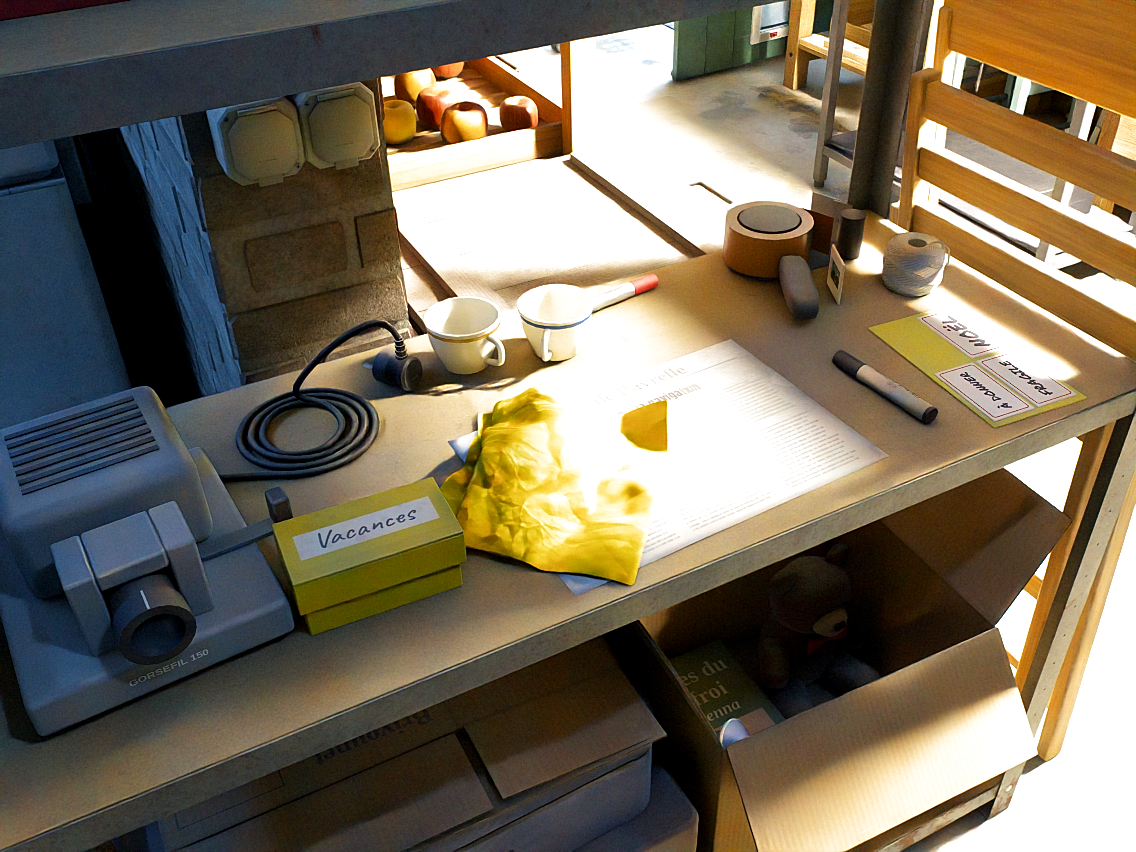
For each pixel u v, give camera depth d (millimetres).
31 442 845
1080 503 1268
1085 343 1149
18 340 1534
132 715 785
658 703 1340
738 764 1196
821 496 961
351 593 830
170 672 789
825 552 1647
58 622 801
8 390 1565
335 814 1054
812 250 1326
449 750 1110
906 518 1459
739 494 965
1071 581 1294
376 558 822
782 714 1517
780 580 1454
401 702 807
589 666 1208
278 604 813
